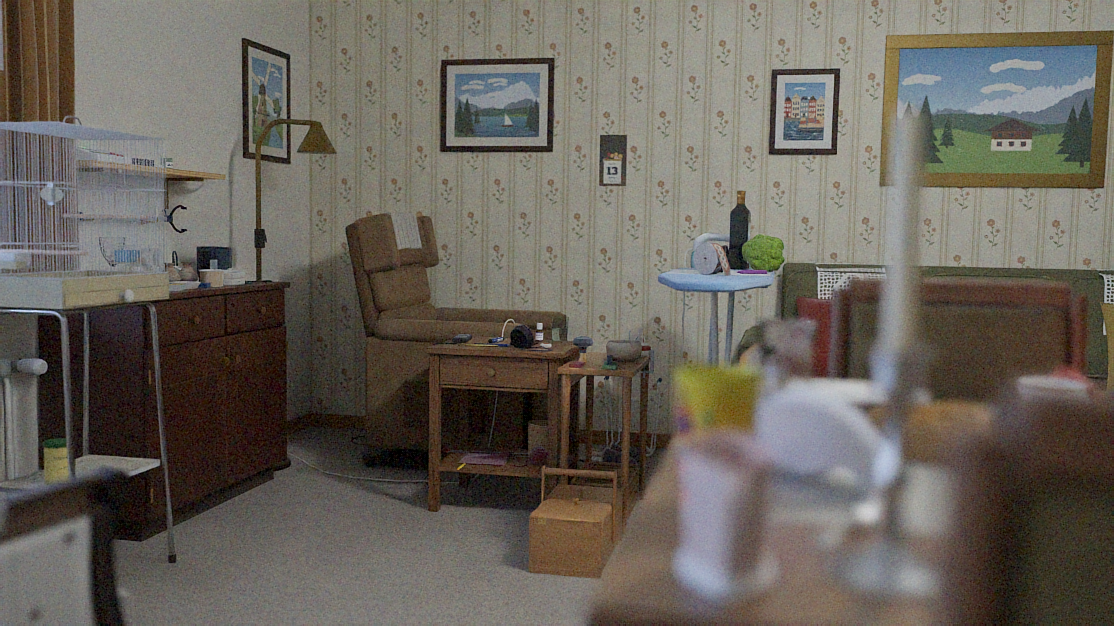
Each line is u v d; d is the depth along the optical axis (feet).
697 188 15.453
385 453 14.473
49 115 9.948
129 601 4.653
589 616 2.255
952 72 14.527
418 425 13.635
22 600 4.022
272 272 15.679
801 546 2.713
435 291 16.470
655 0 15.368
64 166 10.368
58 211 9.671
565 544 9.861
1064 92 14.238
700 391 2.998
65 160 10.365
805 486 3.358
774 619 2.193
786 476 3.381
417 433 13.752
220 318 11.765
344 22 16.442
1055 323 5.038
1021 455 1.434
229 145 14.338
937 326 5.149
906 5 14.622
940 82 14.572
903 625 2.173
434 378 11.917
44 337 10.683
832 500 3.184
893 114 14.718
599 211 15.800
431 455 11.999
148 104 12.486
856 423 3.262
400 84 16.323
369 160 16.535
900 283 2.390
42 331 10.682
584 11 15.608
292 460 14.577
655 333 15.762
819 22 14.893
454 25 16.059
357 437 16.214
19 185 9.161
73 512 4.223
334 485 13.206
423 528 11.378
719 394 2.980
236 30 14.412
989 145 14.499
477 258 16.277
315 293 16.918
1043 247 14.486
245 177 14.794
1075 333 5.045
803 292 14.550
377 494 12.797
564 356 11.686
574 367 11.319
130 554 10.298
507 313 15.682
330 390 16.997
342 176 16.655
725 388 2.976
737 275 10.492
